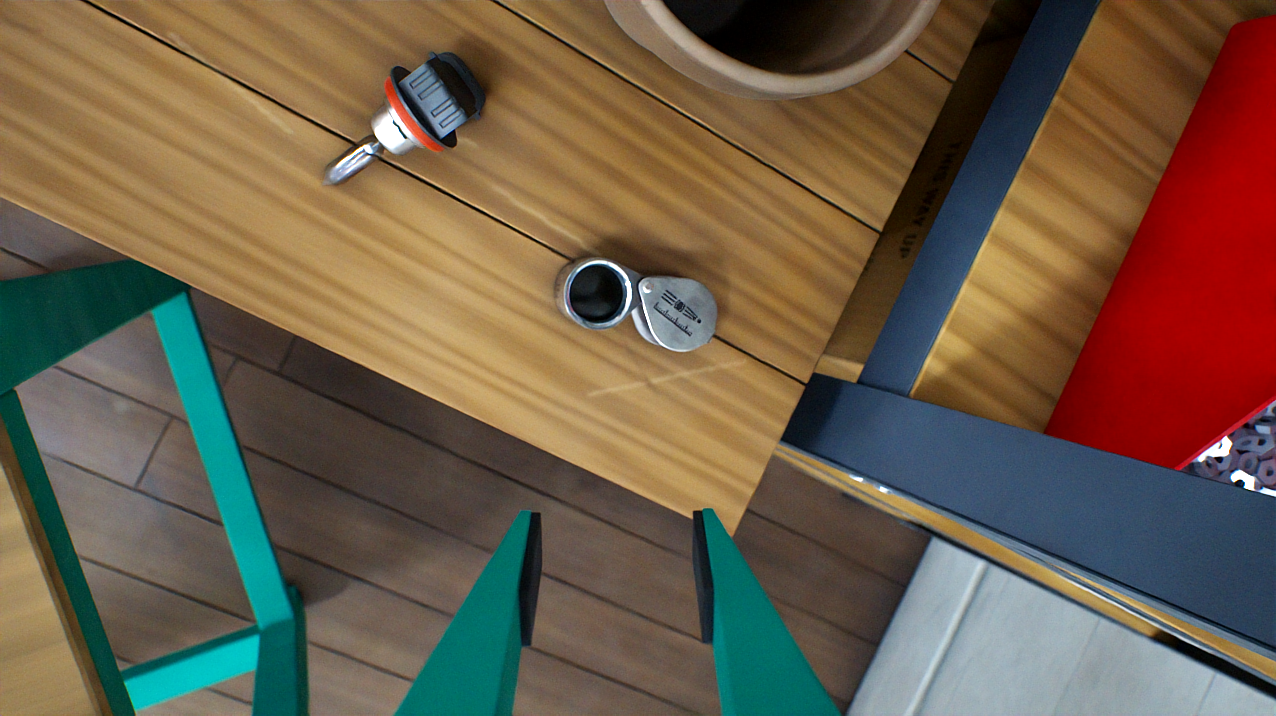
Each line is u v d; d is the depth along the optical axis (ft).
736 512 1.483
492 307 1.353
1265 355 1.197
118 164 1.212
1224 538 0.887
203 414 3.623
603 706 4.655
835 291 1.489
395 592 4.339
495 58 1.320
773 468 4.765
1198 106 1.463
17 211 3.795
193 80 1.225
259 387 4.097
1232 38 1.461
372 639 4.330
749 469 1.481
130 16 1.199
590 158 1.368
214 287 1.256
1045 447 1.118
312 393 4.156
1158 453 1.270
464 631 0.620
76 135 1.197
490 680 0.575
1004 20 2.778
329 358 4.160
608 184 1.379
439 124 1.206
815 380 1.611
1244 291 1.260
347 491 4.238
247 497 3.694
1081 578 1.505
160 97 1.217
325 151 1.275
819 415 1.554
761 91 1.091
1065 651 4.113
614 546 4.587
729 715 0.582
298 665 3.412
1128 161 1.449
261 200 1.260
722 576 0.679
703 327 1.363
